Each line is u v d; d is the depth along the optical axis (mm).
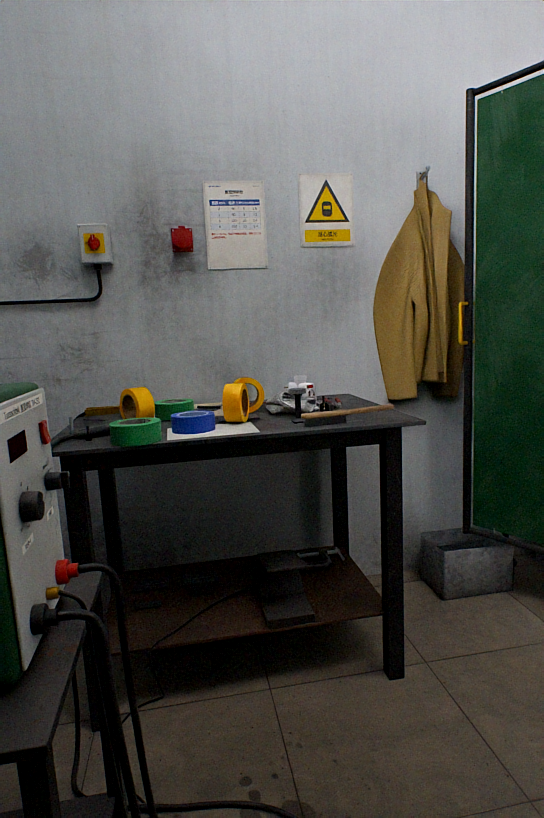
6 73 1714
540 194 1628
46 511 780
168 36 1784
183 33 1791
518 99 1638
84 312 1866
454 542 2183
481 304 1824
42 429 776
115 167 1814
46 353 1863
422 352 2023
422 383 2140
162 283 1899
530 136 1626
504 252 1738
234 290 1949
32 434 740
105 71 1765
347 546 2028
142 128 1812
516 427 1790
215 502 2057
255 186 1904
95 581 922
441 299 1978
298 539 2143
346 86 1913
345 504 2000
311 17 1857
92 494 1966
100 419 1695
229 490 2060
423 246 1981
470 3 1949
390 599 1517
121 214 1840
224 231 1907
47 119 1755
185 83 1815
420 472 2198
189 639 1462
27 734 570
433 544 2029
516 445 1799
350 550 2193
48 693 635
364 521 2184
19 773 558
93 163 1800
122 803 871
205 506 2052
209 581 1715
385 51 1920
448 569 1969
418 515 2226
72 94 1758
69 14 1722
